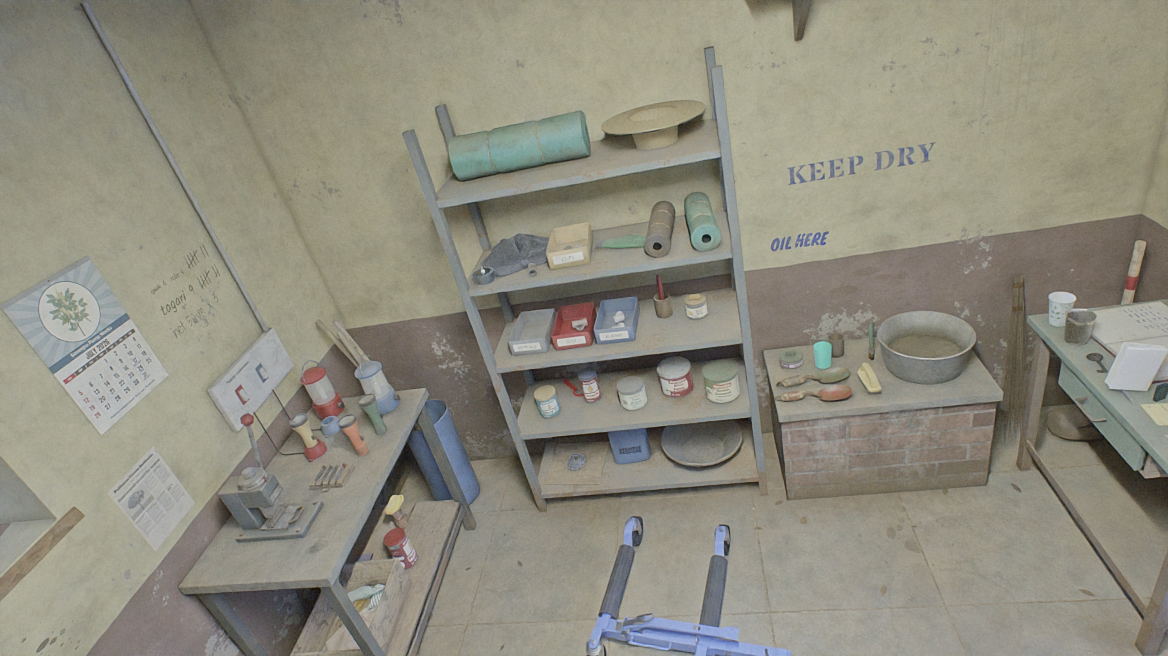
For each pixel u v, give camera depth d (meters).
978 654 2.144
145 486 1.995
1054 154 2.416
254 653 2.258
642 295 2.917
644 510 2.999
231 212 2.520
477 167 2.384
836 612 2.375
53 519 1.729
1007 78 2.297
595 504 3.099
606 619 2.445
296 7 2.420
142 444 2.005
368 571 2.644
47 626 1.667
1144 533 2.376
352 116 2.619
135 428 1.989
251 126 2.686
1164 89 2.264
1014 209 2.540
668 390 2.854
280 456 2.556
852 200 2.588
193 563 2.130
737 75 2.385
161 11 2.312
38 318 1.746
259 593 2.397
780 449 2.875
